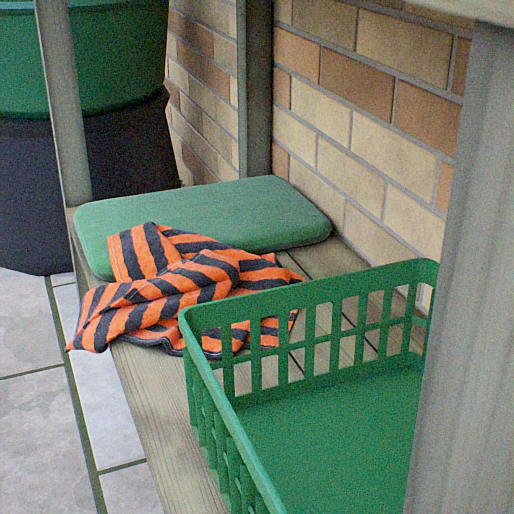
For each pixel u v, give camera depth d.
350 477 0.662
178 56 1.892
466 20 0.740
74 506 1.004
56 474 1.059
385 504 0.632
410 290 0.769
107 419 1.169
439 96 0.813
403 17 0.855
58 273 1.609
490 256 0.130
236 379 0.800
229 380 0.723
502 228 0.125
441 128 0.817
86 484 1.042
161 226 1.037
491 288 0.132
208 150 1.776
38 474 1.059
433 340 0.154
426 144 0.858
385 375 0.801
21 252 1.582
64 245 1.581
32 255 1.571
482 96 0.124
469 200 0.133
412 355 0.810
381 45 0.908
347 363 0.827
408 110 0.876
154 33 1.522
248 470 0.518
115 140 1.546
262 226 1.083
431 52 0.808
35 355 1.330
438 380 0.155
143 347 0.856
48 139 1.490
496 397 0.136
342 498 0.639
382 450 0.693
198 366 0.620
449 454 0.157
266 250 1.065
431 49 0.807
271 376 0.805
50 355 1.330
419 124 0.858
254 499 0.544
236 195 1.188
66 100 1.148
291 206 1.146
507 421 0.134
